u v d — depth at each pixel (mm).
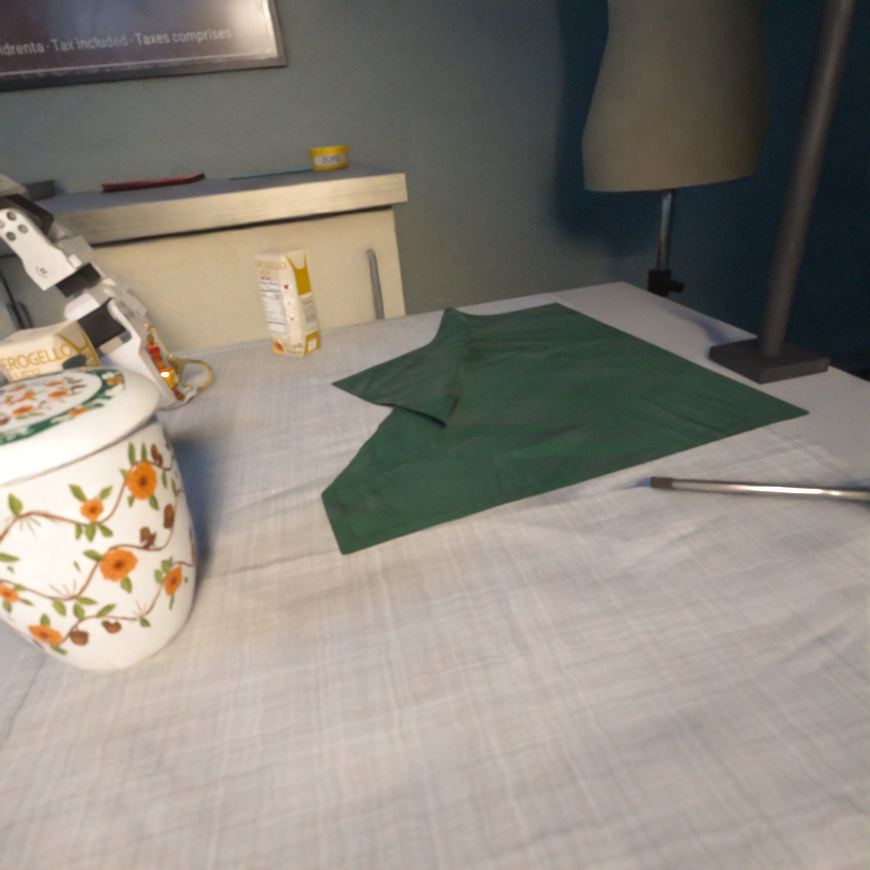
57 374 225
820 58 341
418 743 195
